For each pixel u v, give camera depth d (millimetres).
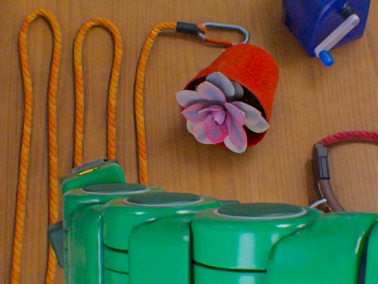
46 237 1224
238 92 1242
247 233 607
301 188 1267
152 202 681
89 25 1382
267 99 1243
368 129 1315
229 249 611
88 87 1339
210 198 708
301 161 1287
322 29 1333
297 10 1347
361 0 1327
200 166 1280
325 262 586
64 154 1285
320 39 1348
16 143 1291
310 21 1328
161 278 649
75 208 751
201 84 1227
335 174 1278
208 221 623
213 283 619
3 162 1276
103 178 866
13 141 1293
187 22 1399
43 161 1279
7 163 1276
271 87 1267
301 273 590
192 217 662
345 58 1373
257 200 1257
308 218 620
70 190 779
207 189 1263
